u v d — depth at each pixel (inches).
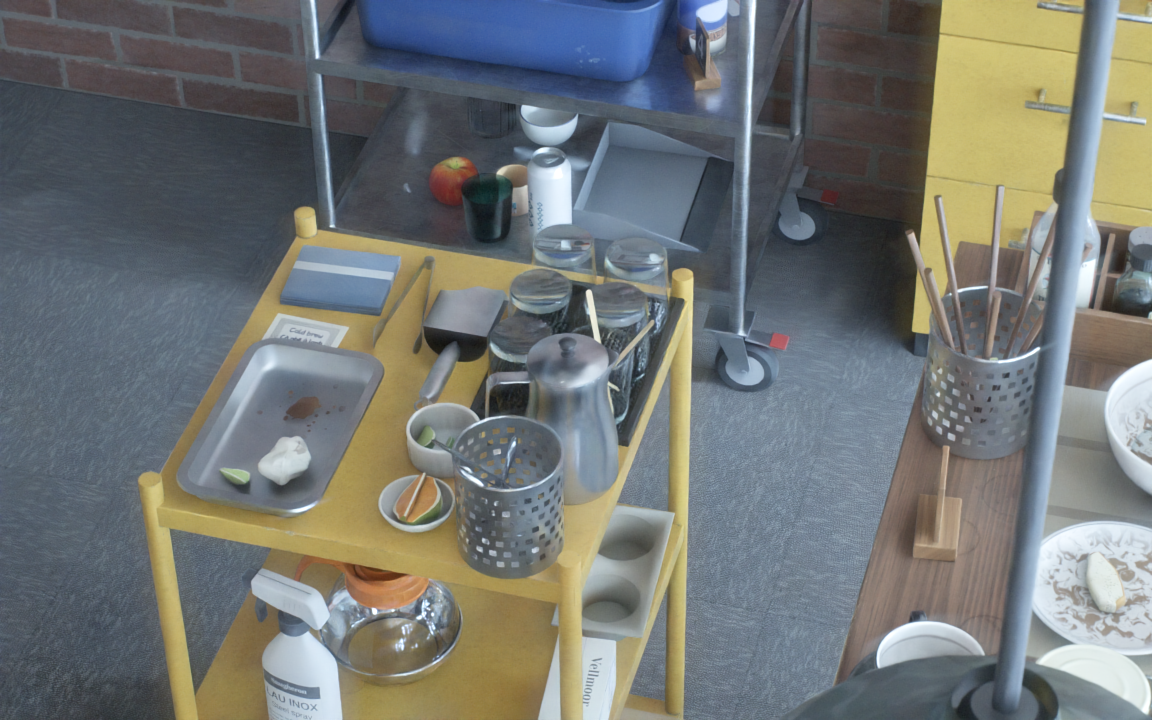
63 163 188.63
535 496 107.55
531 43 159.05
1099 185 156.36
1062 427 105.51
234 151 189.38
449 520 112.90
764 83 158.04
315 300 123.05
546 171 163.31
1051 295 42.44
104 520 161.77
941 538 100.08
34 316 176.17
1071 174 40.85
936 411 103.89
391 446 116.37
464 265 125.60
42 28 192.10
